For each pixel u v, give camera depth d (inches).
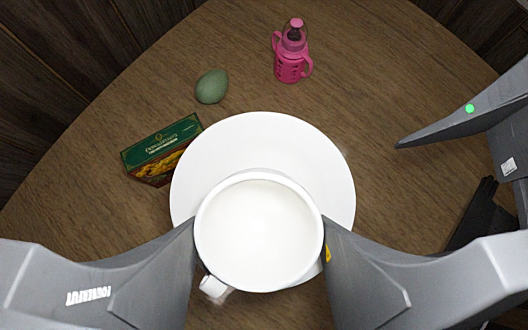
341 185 6.74
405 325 2.27
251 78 21.55
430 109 20.90
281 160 6.88
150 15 23.11
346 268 3.94
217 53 22.22
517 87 4.19
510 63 27.02
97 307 2.05
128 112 20.91
